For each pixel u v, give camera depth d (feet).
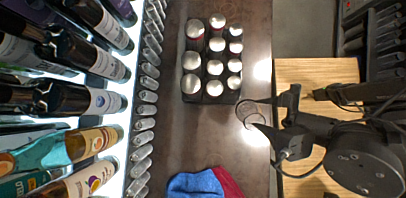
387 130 0.552
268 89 1.739
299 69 1.973
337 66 1.980
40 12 0.837
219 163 1.649
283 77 1.961
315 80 1.959
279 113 1.912
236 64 1.514
